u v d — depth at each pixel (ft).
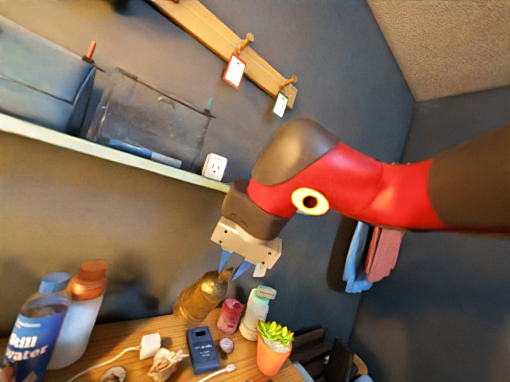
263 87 2.255
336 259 3.973
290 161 0.677
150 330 1.737
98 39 1.419
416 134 5.034
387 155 4.668
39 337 1.038
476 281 3.597
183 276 2.082
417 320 4.077
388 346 4.331
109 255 1.660
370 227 3.677
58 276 1.127
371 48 3.558
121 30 1.486
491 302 3.402
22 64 0.925
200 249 2.151
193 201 2.022
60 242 1.464
